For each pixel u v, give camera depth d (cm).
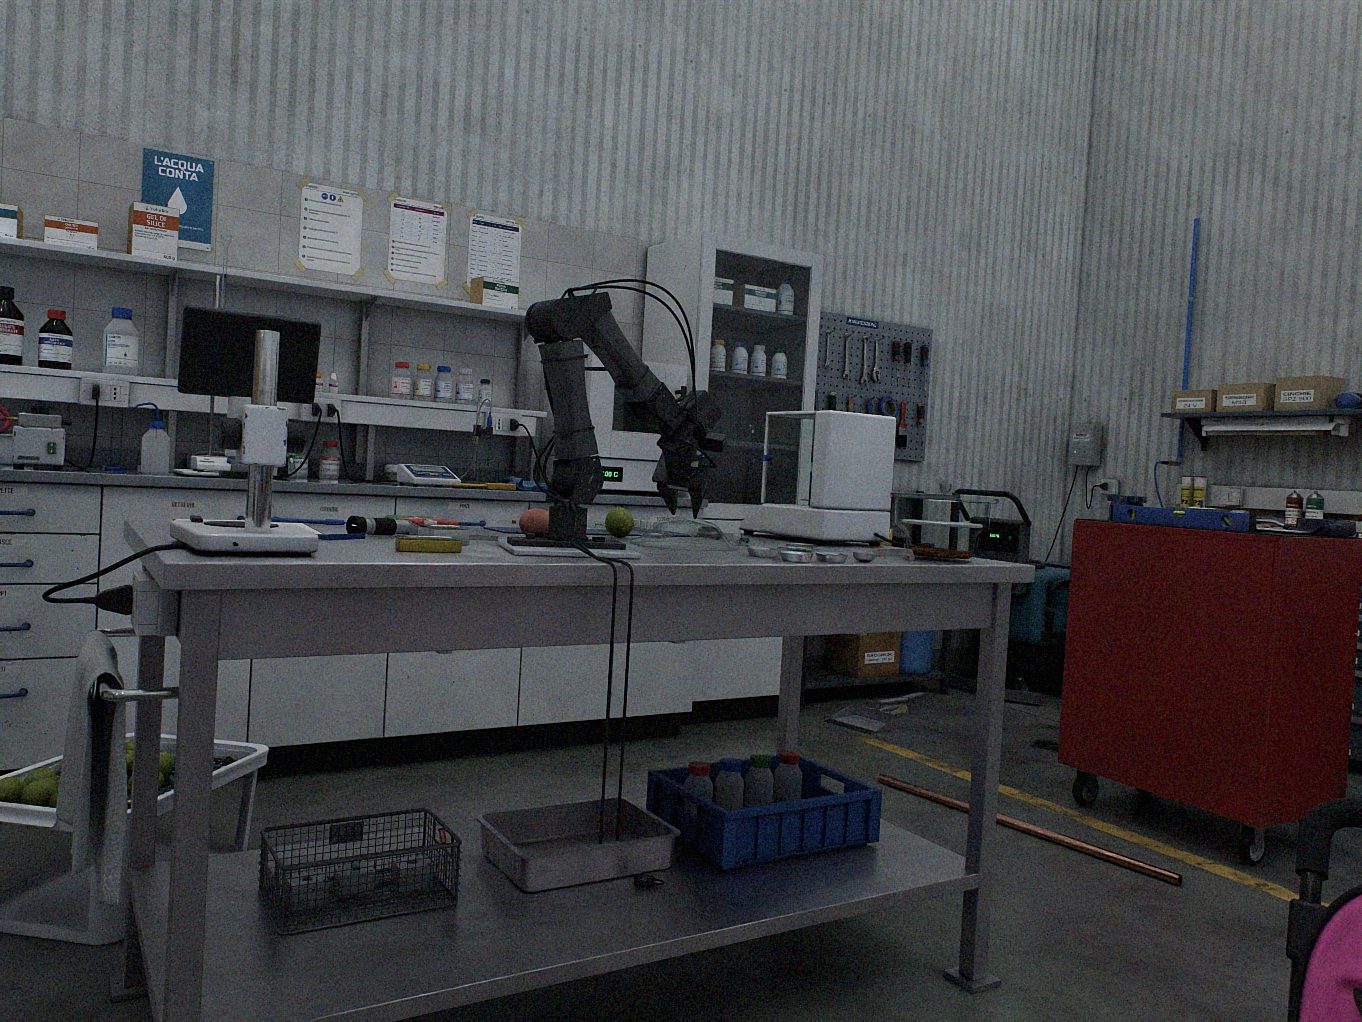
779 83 465.5
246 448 136.1
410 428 386.6
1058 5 558.3
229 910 171.6
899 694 493.6
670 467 190.1
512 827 207.3
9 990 186.6
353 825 188.0
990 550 507.1
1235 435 500.4
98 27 328.4
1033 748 404.7
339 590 140.0
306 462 350.4
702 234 396.8
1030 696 486.0
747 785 231.3
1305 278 475.3
